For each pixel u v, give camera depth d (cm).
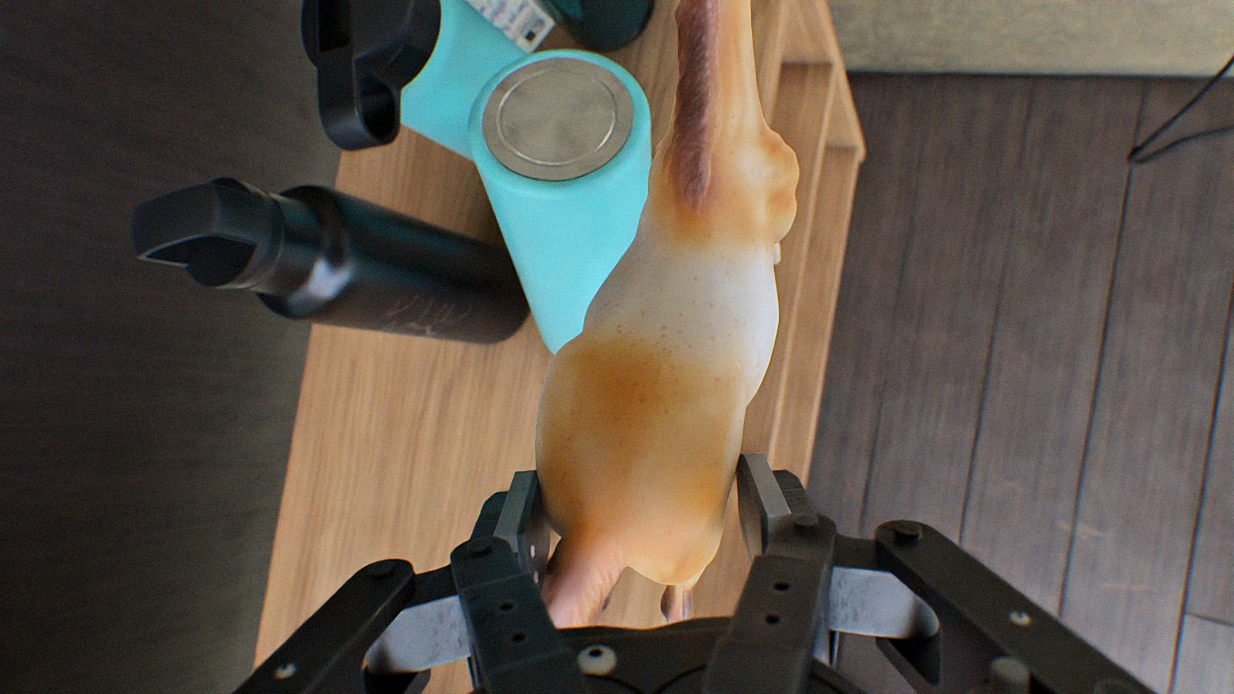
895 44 108.0
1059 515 105.0
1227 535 97.8
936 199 113.9
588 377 17.4
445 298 46.1
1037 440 106.7
